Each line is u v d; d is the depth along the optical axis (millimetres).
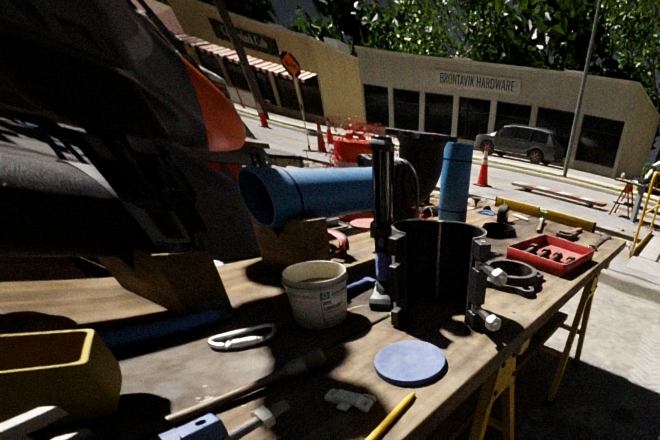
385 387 539
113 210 502
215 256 943
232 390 444
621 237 5966
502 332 745
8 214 454
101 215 495
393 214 977
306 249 720
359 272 882
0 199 450
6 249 468
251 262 831
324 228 742
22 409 356
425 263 765
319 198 737
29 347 385
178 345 525
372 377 552
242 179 669
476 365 632
